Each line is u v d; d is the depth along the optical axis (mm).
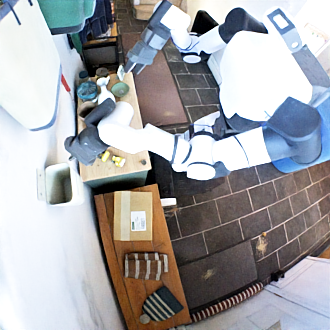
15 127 306
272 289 1243
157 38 458
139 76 1841
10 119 286
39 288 256
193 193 1358
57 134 586
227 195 1588
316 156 316
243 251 1433
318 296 846
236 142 400
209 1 1621
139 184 1242
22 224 279
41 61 260
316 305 758
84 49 1082
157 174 1333
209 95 1936
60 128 625
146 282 846
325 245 1613
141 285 836
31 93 239
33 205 343
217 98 1944
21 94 221
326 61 1525
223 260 1380
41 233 346
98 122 428
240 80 379
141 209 853
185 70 2006
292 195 1733
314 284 1011
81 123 841
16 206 273
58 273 359
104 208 940
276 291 1182
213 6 1593
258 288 1283
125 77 982
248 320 965
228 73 442
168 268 883
